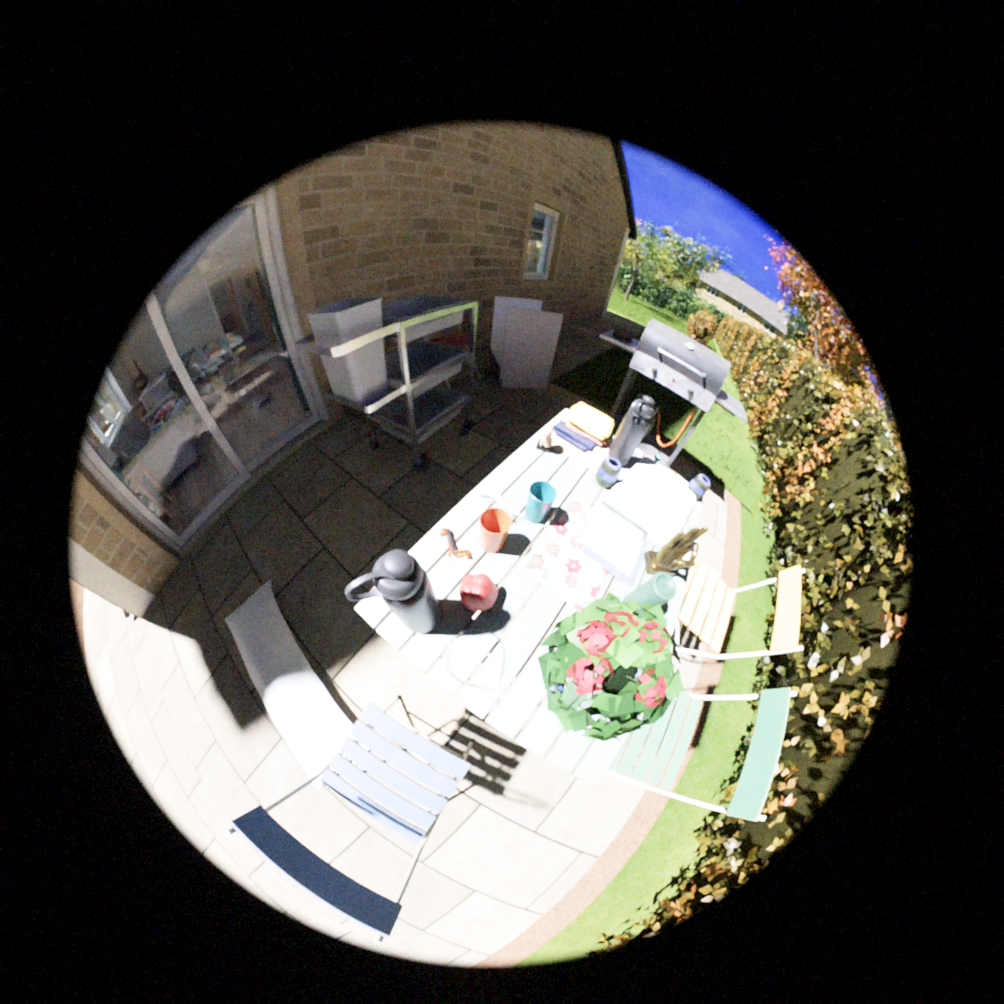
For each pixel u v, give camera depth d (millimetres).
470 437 1986
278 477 1680
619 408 2127
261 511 1516
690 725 689
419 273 1578
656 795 865
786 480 1668
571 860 693
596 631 323
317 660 1121
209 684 905
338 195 591
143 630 890
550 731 487
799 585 607
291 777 785
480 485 801
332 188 518
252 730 856
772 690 476
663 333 1227
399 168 614
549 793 903
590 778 431
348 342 771
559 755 460
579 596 645
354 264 1134
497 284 2301
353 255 1069
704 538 1715
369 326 845
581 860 689
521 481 823
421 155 571
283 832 266
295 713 860
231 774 679
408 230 1163
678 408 2793
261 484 1637
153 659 828
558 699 332
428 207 1063
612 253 3393
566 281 3156
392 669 1155
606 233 2738
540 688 535
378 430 1979
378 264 1266
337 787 533
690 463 2176
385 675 1136
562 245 2401
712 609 930
